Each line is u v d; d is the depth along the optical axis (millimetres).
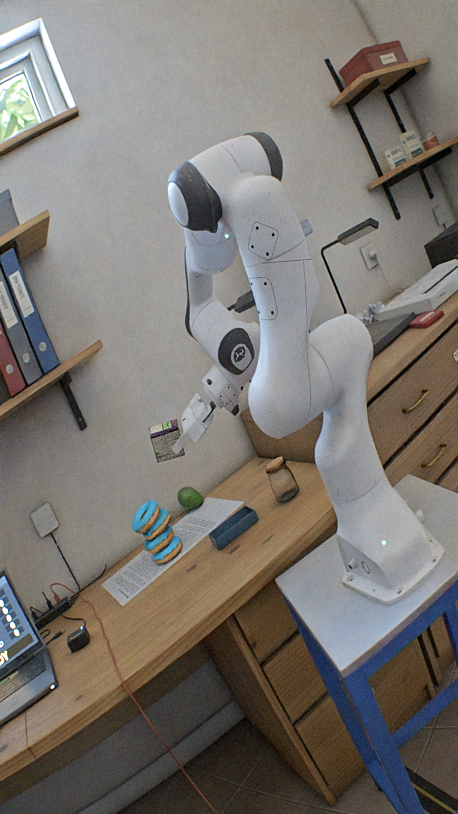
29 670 1163
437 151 2045
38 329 1341
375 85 1993
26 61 1736
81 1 1697
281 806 1305
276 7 2073
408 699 1324
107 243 1713
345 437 874
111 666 1045
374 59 1977
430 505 995
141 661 1008
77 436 1637
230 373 1225
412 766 1191
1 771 834
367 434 888
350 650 761
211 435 1828
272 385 831
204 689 1752
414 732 1180
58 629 1380
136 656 1037
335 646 791
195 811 1433
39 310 1606
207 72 1906
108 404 1686
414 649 1337
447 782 1066
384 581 829
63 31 1666
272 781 1423
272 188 779
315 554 1100
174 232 1815
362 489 876
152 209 1785
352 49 2239
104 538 1650
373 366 1429
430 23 1992
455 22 1875
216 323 1171
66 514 1604
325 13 2191
